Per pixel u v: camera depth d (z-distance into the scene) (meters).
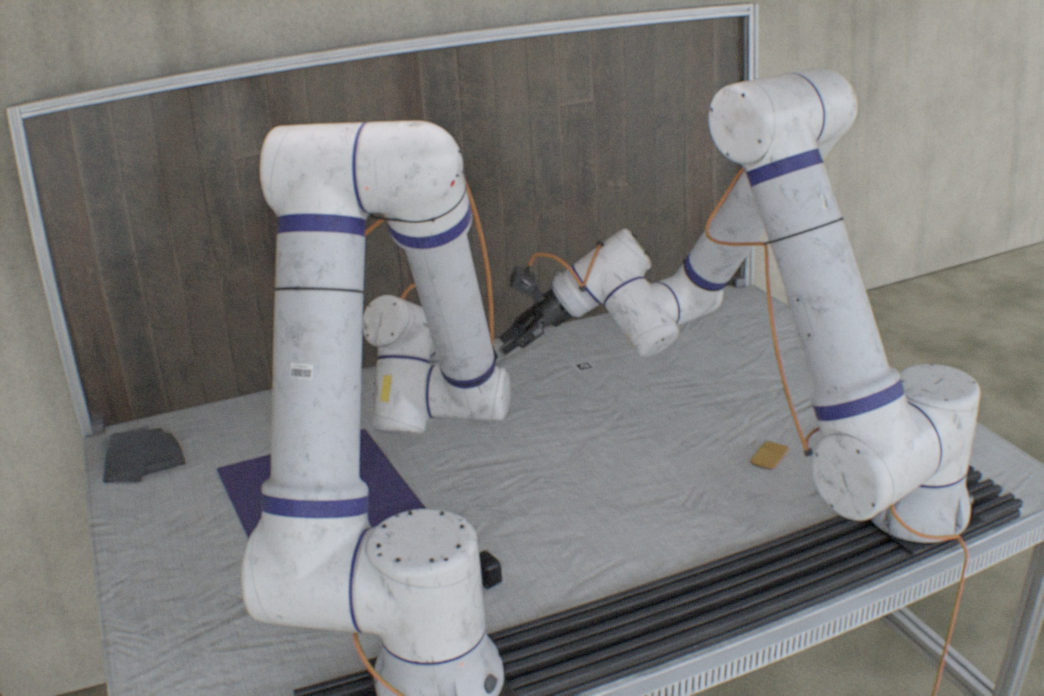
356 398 1.530
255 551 1.492
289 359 1.492
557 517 2.060
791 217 1.660
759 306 2.907
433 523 1.502
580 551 1.955
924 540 1.808
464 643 1.483
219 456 2.342
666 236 2.903
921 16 4.582
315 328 1.486
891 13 4.502
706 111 2.799
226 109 2.321
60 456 2.544
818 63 4.435
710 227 2.053
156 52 2.285
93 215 2.292
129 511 2.149
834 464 1.693
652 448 2.270
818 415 1.717
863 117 4.653
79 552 2.661
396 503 2.130
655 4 2.757
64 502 2.593
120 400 2.483
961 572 1.832
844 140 4.655
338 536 1.481
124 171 2.283
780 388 2.473
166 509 2.152
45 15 2.147
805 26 4.335
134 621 1.816
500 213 2.685
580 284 2.147
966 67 4.817
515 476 2.205
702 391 2.486
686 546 1.944
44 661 2.733
